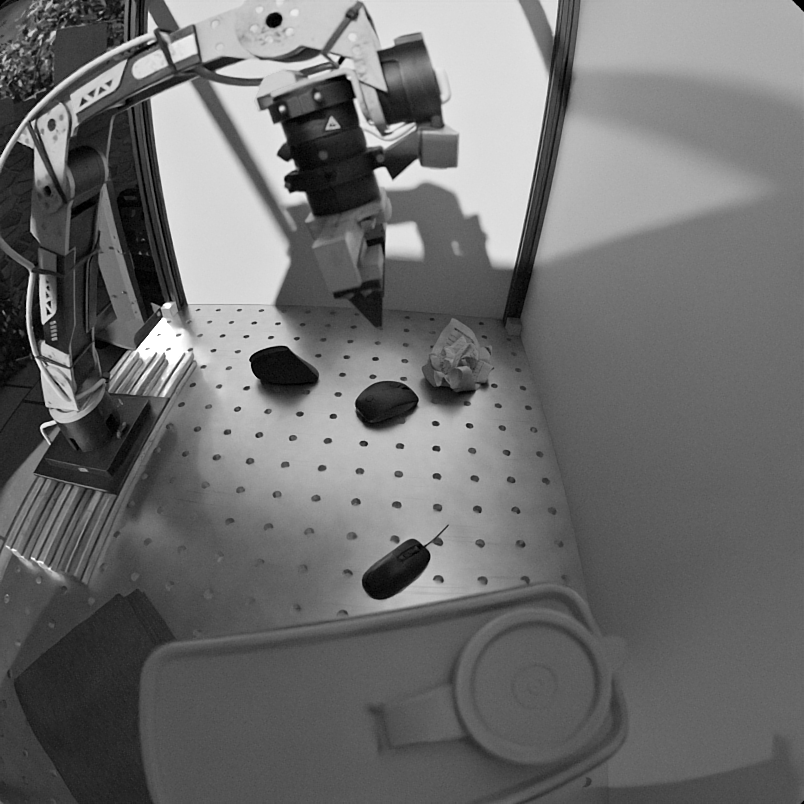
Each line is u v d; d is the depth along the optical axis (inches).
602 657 6.09
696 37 7.22
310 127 8.91
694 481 10.66
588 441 18.91
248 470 21.13
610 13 12.14
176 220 27.89
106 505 17.23
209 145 23.80
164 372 26.62
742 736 5.28
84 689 10.95
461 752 5.44
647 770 8.36
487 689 5.91
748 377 8.50
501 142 23.57
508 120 22.41
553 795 10.08
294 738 5.48
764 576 6.89
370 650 6.87
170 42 6.59
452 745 5.55
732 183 8.22
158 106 21.08
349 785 4.91
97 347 76.78
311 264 30.92
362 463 22.02
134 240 71.64
